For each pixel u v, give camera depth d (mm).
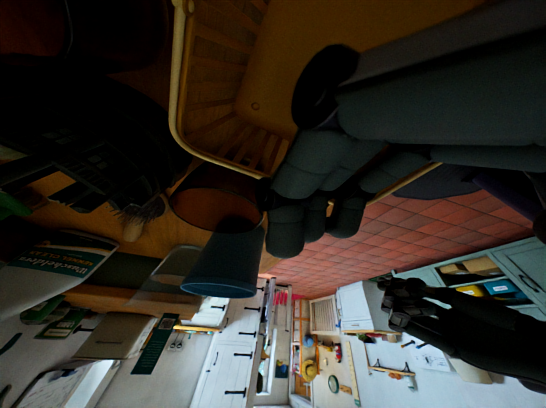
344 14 103
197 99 147
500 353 152
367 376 2441
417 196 846
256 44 111
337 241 1729
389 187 123
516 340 154
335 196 75
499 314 166
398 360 2186
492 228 1404
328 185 62
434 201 1188
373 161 66
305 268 2420
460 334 176
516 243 1396
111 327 682
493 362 151
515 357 146
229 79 135
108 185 105
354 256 2003
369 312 2332
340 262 2170
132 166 121
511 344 154
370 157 54
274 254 58
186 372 2025
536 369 137
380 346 2446
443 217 1324
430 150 52
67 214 312
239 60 125
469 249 1711
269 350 4325
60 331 561
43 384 766
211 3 65
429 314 149
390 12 101
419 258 1948
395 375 2074
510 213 1244
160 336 580
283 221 55
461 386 1648
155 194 152
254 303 2575
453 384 1698
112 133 110
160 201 242
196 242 377
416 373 1980
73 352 908
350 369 2695
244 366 2044
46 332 546
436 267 1847
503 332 162
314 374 3104
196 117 160
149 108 153
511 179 597
